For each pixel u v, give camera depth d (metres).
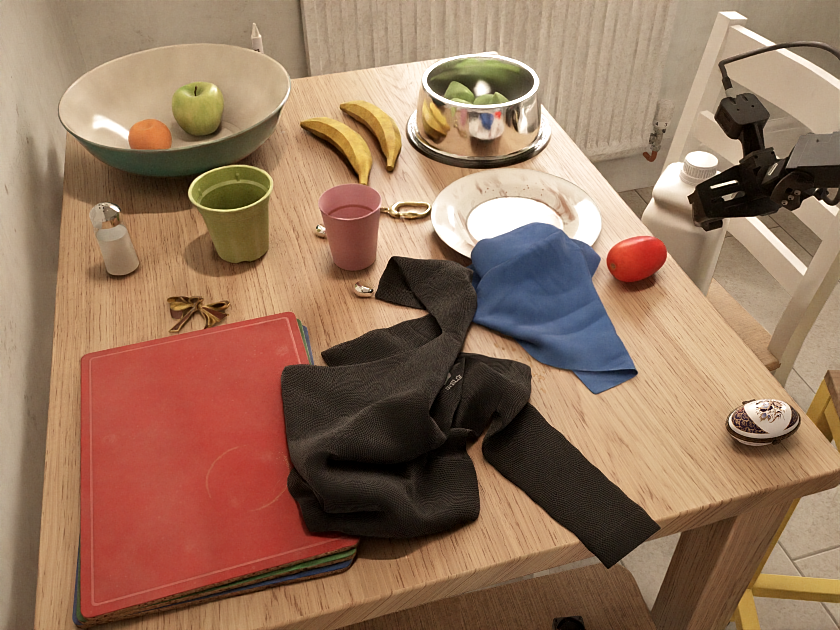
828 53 2.252
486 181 1.017
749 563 0.829
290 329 0.816
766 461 0.709
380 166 1.076
